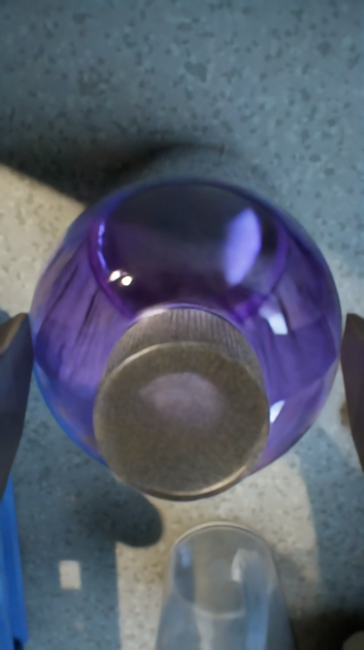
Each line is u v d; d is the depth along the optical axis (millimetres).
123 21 206
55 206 224
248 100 211
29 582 270
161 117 214
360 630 272
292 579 266
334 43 206
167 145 216
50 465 254
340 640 274
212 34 206
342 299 230
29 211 224
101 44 208
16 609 270
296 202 221
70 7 205
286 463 250
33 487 257
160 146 217
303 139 214
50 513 260
